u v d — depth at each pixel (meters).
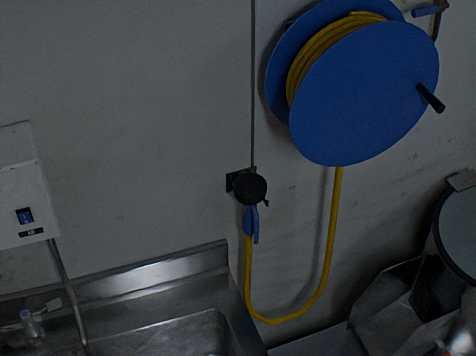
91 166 1.277
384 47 1.082
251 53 1.227
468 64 1.449
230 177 1.410
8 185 1.072
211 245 1.532
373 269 1.903
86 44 1.100
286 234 1.626
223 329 1.535
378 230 1.766
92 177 1.296
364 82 1.120
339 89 1.110
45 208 1.132
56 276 1.456
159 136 1.283
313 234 1.666
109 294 1.519
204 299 1.521
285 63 1.186
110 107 1.201
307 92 1.090
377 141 1.234
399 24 1.060
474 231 1.788
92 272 1.485
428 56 1.132
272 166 1.443
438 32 1.292
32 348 1.423
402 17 1.206
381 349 1.653
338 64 1.073
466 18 1.350
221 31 1.171
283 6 1.178
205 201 1.447
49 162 1.237
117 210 1.378
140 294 1.540
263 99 1.308
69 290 1.421
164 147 1.305
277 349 1.817
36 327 1.416
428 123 1.536
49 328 1.470
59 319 1.491
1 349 1.420
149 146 1.291
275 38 1.220
